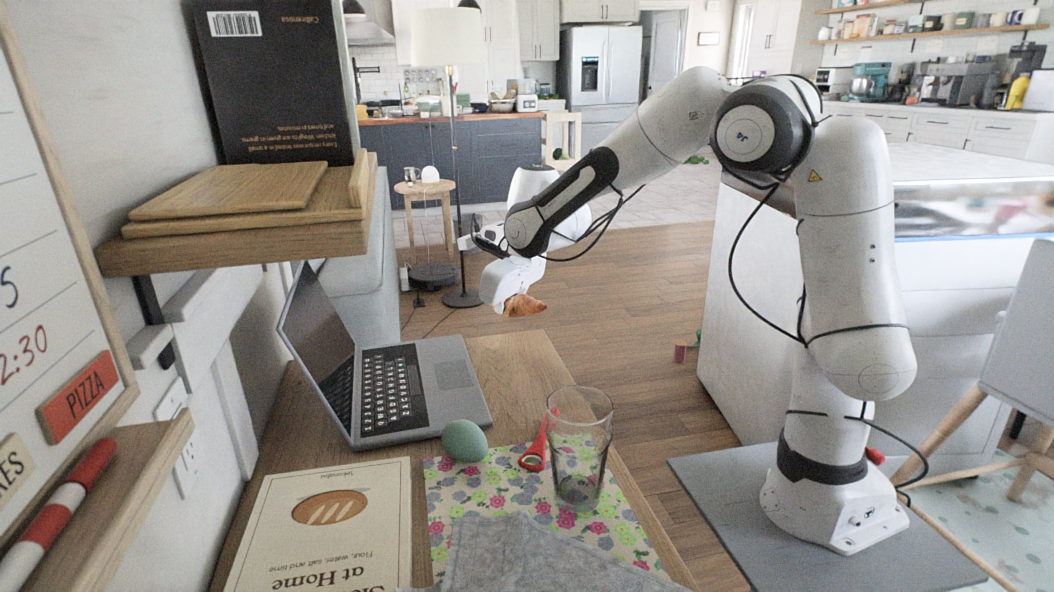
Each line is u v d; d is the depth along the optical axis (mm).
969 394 1310
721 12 7602
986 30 4235
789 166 688
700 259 3825
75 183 451
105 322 444
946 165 1547
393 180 4933
